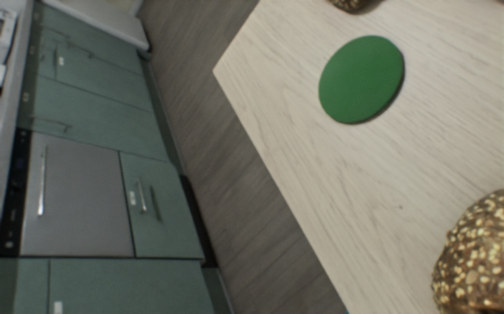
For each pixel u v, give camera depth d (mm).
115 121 1768
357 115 326
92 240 1160
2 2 2167
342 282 302
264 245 1364
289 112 403
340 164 334
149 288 1166
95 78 1956
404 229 274
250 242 1426
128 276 1150
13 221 1039
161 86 2479
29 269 970
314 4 417
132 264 1195
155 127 1973
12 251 973
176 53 2428
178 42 2449
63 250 1069
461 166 254
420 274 257
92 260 1111
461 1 285
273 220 1362
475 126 254
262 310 1290
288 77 419
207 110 1930
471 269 204
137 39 2689
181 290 1243
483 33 266
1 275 916
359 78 334
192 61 2214
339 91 349
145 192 1508
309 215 346
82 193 1282
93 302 1013
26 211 1088
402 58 312
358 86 333
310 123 375
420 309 251
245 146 1604
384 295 272
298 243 1244
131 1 3257
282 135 402
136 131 1821
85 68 1968
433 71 288
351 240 305
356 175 318
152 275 1213
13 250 977
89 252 1120
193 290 1278
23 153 1248
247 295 1365
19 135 1298
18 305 890
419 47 302
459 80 270
